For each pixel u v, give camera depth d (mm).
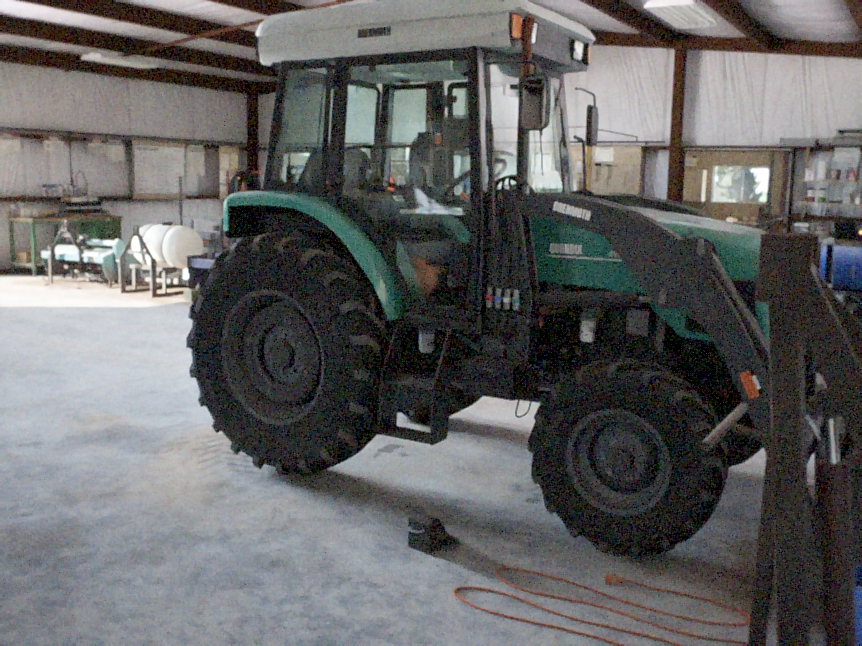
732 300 3460
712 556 3628
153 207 16320
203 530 3790
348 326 4111
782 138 12355
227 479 4450
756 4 10304
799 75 12719
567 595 3260
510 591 3285
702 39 13190
